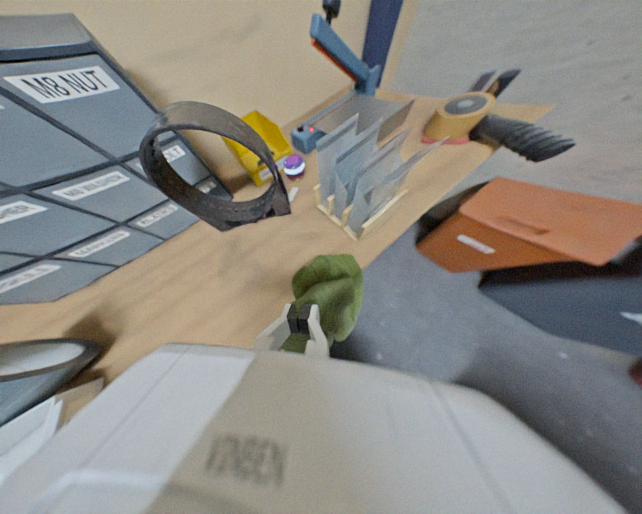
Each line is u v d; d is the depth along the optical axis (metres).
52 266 0.327
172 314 0.315
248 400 0.071
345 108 0.476
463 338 0.899
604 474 0.733
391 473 0.053
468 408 0.063
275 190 0.322
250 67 0.474
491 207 0.718
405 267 1.112
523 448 0.057
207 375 0.084
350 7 0.560
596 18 0.557
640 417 0.781
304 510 0.051
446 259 0.995
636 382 0.811
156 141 0.249
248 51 0.455
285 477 0.055
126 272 0.385
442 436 0.058
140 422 0.075
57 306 0.368
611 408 0.789
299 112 0.647
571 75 0.603
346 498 0.051
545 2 0.580
